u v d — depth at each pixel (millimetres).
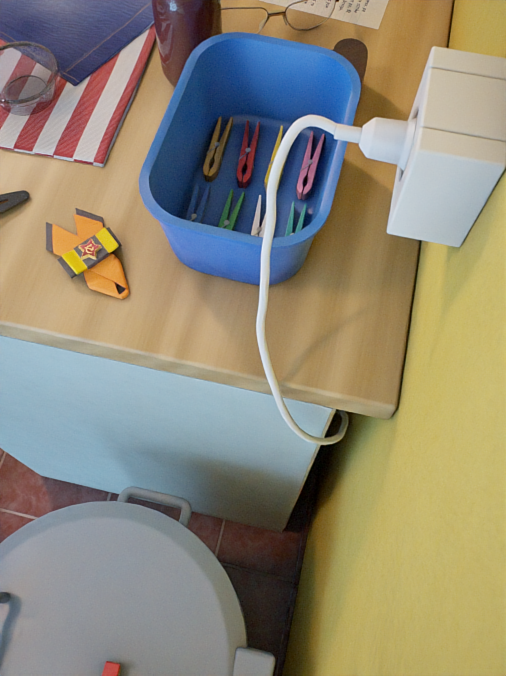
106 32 665
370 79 648
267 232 432
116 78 640
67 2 680
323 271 553
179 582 697
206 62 549
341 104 553
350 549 609
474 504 267
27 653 664
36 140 606
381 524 473
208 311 535
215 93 583
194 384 560
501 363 271
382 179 595
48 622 676
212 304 538
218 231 462
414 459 405
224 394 566
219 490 1028
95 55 651
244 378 516
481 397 289
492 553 234
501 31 417
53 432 904
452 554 283
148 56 654
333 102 566
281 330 529
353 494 675
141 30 665
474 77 353
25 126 613
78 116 620
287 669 1054
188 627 678
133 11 675
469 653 236
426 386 416
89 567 701
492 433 263
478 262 348
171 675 658
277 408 568
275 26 679
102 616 679
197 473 937
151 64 654
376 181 594
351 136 383
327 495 994
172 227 468
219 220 569
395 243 566
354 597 526
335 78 548
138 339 524
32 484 1360
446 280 424
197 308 536
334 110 569
